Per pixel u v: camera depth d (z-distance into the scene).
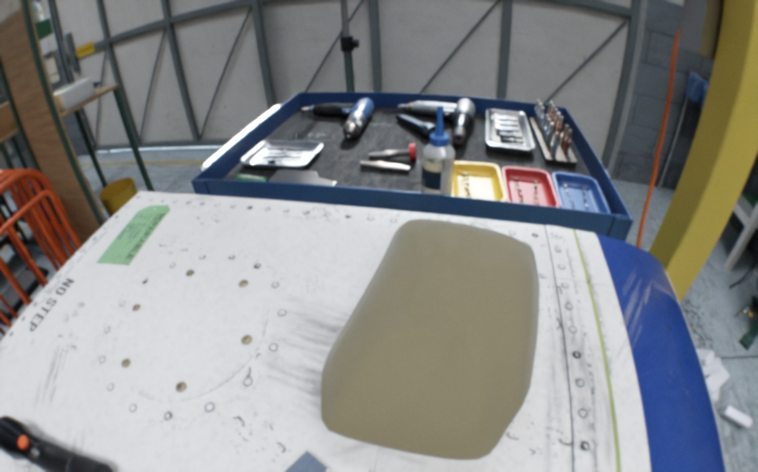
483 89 2.052
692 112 1.616
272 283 0.324
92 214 1.359
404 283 0.258
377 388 0.201
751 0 0.163
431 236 0.299
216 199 0.445
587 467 0.177
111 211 1.513
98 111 2.660
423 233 0.306
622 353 0.242
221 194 0.549
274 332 0.281
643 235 1.616
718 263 1.397
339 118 0.810
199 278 0.331
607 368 0.233
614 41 1.633
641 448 0.179
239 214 0.415
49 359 0.245
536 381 0.233
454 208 0.472
